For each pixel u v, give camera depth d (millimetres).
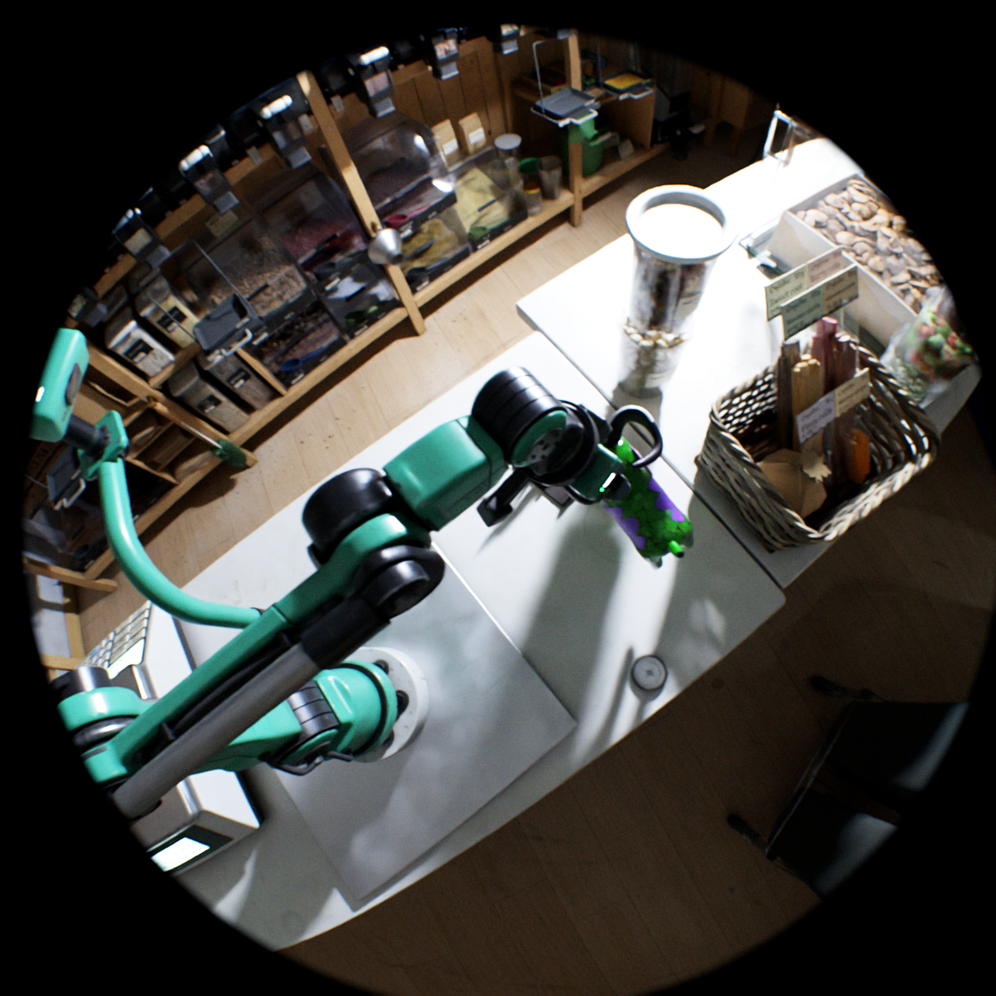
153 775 147
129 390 1152
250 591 660
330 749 412
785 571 566
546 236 1887
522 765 531
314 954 1158
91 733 175
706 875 1119
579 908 1137
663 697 542
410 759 550
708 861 1130
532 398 207
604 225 1866
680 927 1081
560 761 536
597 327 718
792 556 571
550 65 1576
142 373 1318
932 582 1258
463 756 543
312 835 543
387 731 477
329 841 529
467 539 639
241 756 298
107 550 1515
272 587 657
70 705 178
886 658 1218
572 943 1106
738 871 1108
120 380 1110
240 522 1657
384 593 157
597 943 1098
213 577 677
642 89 1276
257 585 662
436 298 1856
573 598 594
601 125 1630
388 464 207
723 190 784
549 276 1812
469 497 224
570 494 391
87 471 381
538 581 607
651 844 1167
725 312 697
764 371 511
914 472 452
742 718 1236
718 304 703
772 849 942
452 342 1772
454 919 1166
